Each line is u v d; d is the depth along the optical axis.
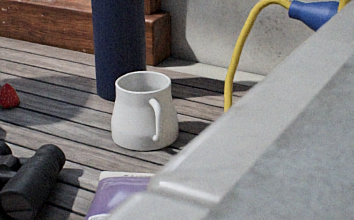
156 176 0.305
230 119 0.348
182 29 1.344
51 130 1.084
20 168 0.894
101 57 1.150
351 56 0.421
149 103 0.999
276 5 1.228
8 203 0.840
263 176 0.297
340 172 0.298
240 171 0.303
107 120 1.113
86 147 1.034
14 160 0.907
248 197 0.282
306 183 0.291
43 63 1.337
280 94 0.375
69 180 0.950
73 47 1.404
